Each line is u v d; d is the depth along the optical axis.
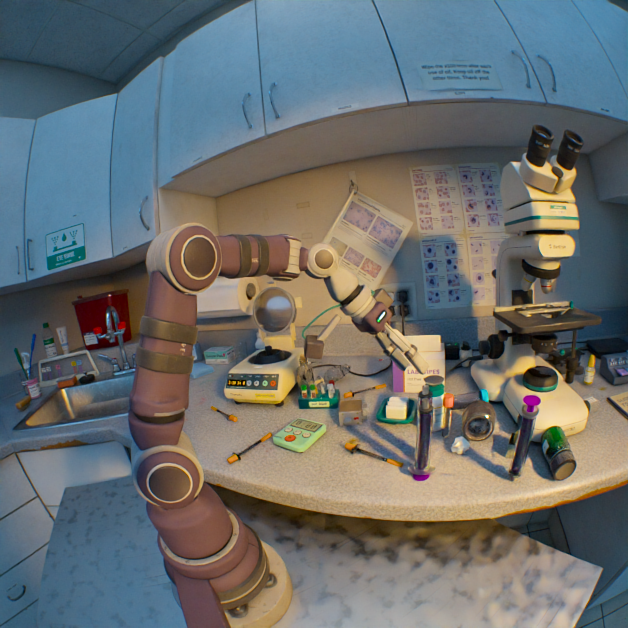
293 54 0.511
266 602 0.223
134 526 0.371
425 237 0.807
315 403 0.611
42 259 0.729
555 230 0.322
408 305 0.869
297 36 0.493
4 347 0.726
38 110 0.696
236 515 0.276
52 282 0.968
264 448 0.481
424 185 0.772
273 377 0.633
